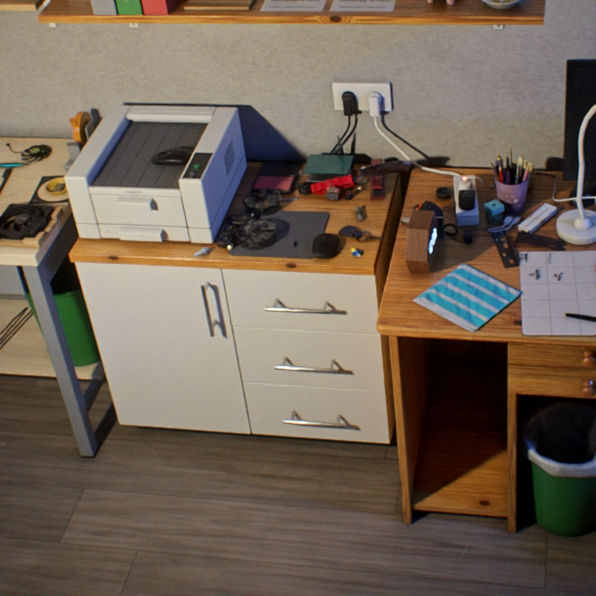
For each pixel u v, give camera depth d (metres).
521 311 2.587
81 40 3.121
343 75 3.043
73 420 3.247
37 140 3.309
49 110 3.277
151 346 3.111
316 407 3.138
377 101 3.029
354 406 3.110
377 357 2.989
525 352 2.595
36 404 3.534
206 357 3.099
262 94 3.121
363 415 3.124
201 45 3.065
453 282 2.684
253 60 3.064
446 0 2.634
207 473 3.247
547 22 2.853
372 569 2.935
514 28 2.878
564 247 2.765
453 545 2.976
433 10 2.615
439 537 3.000
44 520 3.155
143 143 3.033
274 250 2.877
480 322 2.561
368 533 3.029
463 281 2.684
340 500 3.128
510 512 2.946
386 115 3.092
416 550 2.972
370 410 3.108
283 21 2.662
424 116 3.073
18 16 3.111
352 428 3.161
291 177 3.125
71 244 3.145
